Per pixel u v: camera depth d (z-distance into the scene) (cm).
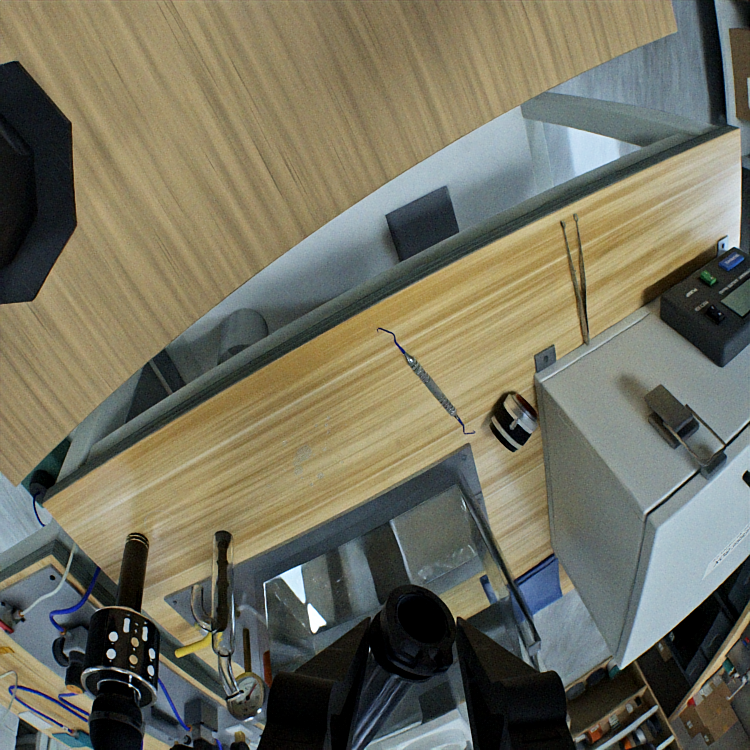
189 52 30.3
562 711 10.7
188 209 36.6
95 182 32.9
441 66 35.8
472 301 44.7
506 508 61.6
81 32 26.4
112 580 55.4
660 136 54.1
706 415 36.2
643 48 106.4
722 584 255.2
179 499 47.2
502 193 100.6
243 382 42.6
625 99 114.2
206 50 30.7
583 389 46.0
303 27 31.8
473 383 49.5
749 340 37.9
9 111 26.5
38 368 38.8
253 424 45.1
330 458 49.4
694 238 48.1
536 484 60.9
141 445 42.9
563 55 37.0
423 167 93.8
